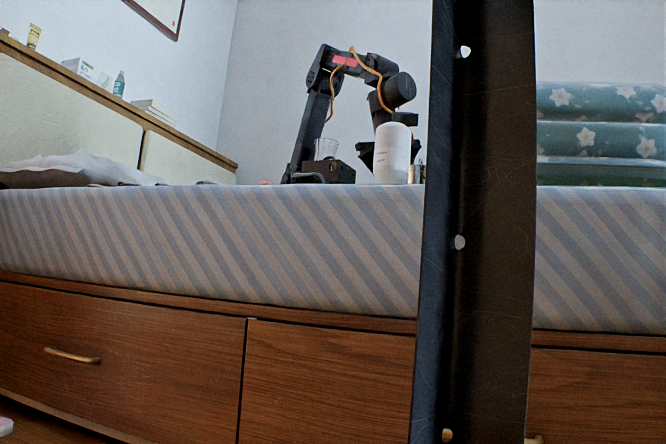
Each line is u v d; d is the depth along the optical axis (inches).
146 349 35.77
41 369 39.81
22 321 41.62
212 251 36.06
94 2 77.86
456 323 12.97
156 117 84.73
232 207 35.92
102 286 39.32
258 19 114.87
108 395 36.53
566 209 27.69
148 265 38.03
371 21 103.76
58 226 42.70
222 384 32.99
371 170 44.68
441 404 12.46
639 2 84.01
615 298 26.05
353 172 48.07
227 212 36.03
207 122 109.86
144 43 89.99
